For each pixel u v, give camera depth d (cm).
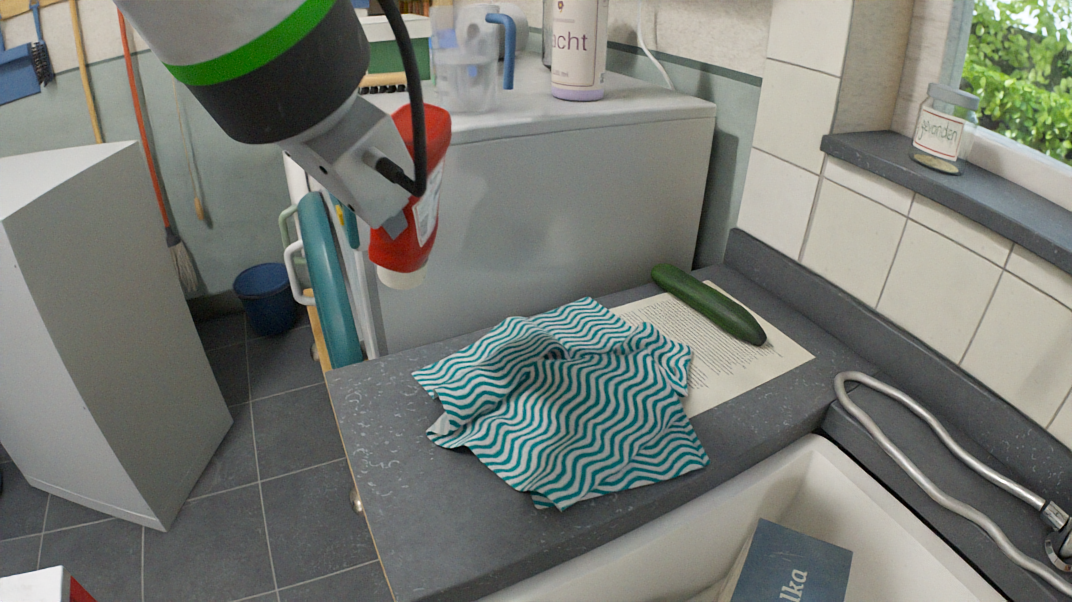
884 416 53.4
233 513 141.3
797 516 59.2
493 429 51.8
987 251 45.2
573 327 68.2
